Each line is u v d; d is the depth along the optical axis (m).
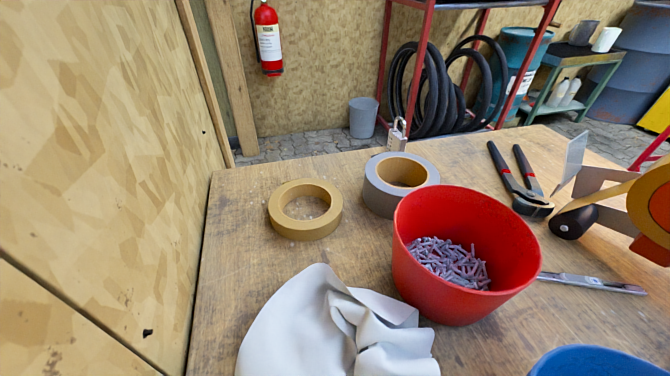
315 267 0.274
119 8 0.246
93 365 0.149
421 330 0.228
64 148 0.153
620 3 2.338
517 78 1.870
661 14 2.055
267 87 2.010
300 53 1.921
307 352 0.237
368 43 1.998
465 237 0.327
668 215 0.268
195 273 0.323
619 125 2.460
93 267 0.160
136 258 0.205
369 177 0.375
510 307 0.284
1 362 0.107
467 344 0.257
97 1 0.213
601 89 2.298
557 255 0.335
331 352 0.234
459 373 0.239
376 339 0.213
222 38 1.519
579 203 0.337
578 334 0.265
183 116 0.377
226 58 1.587
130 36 0.257
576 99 2.685
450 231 0.335
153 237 0.236
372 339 0.214
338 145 2.168
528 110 2.340
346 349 0.245
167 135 0.307
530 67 2.021
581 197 0.357
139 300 0.200
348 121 2.372
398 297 0.292
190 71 0.454
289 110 2.169
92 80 0.189
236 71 1.645
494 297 0.209
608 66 2.381
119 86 0.222
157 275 0.232
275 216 0.351
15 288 0.116
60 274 0.137
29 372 0.116
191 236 0.330
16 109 0.130
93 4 0.207
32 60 0.144
